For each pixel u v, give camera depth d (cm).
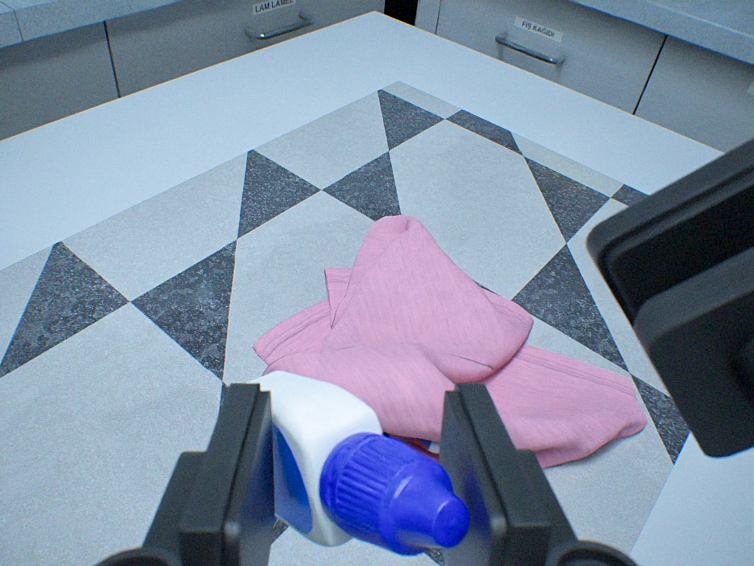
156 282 53.9
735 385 7.8
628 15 96.8
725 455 8.8
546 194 70.3
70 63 80.0
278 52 92.1
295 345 49.4
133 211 60.8
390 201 66.3
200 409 44.8
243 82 83.7
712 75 95.7
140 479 40.3
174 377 46.6
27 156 66.2
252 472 8.5
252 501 8.5
